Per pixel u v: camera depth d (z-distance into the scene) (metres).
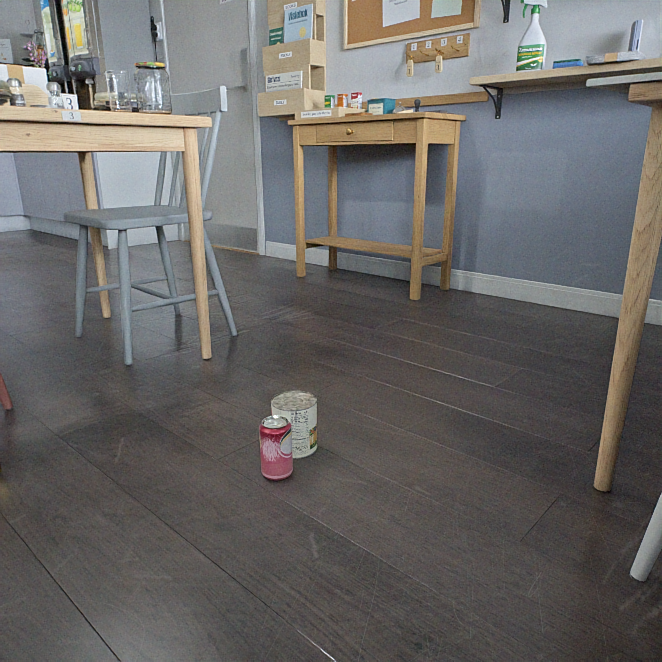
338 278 2.916
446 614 0.784
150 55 3.847
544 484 1.091
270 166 3.380
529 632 0.754
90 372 1.665
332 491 1.071
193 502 1.040
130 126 1.423
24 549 0.917
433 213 2.672
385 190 2.834
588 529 0.960
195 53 3.597
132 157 3.862
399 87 2.636
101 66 3.619
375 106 2.584
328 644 0.737
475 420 1.354
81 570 0.870
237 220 3.709
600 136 2.093
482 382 1.579
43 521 0.987
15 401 1.471
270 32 3.010
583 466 1.153
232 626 0.765
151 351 1.841
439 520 0.985
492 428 1.314
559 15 2.091
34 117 1.218
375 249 2.604
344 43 2.769
